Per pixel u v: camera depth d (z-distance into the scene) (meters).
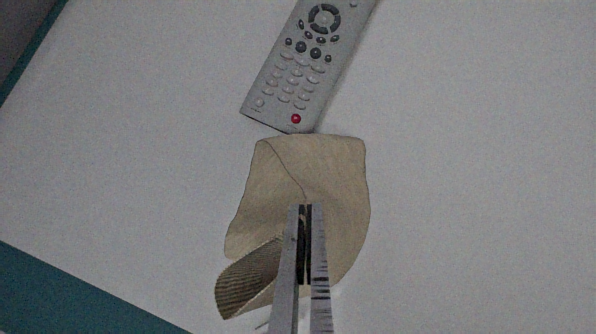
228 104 0.304
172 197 0.289
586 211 0.283
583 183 0.287
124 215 0.286
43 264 0.280
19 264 0.280
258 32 0.317
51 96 0.308
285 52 0.286
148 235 0.283
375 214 0.284
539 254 0.276
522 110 0.300
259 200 0.282
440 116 0.300
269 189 0.286
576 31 0.314
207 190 0.290
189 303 0.272
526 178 0.288
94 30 0.319
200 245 0.281
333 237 0.203
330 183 0.266
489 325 0.267
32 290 0.276
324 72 0.285
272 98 0.281
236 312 0.172
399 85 0.306
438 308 0.269
